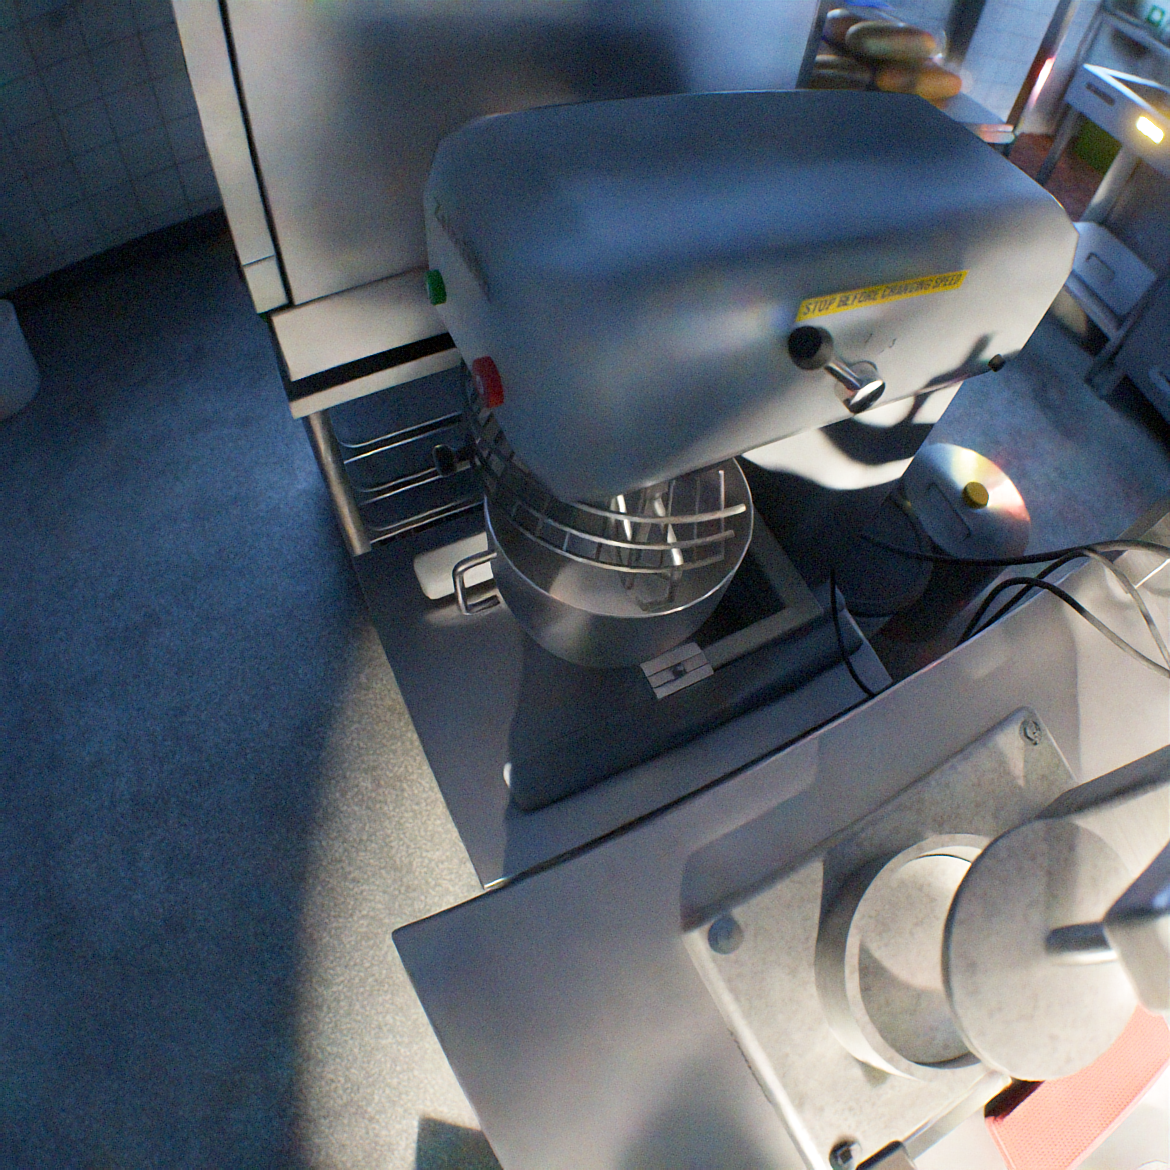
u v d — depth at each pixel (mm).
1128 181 2017
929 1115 286
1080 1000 215
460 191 341
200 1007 1003
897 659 1451
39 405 1640
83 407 1642
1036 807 377
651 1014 333
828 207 327
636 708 789
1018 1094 297
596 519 815
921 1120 285
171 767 1217
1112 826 296
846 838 367
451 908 355
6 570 1383
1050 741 400
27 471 1527
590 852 376
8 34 1153
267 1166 875
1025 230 370
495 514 699
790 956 332
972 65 2538
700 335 311
